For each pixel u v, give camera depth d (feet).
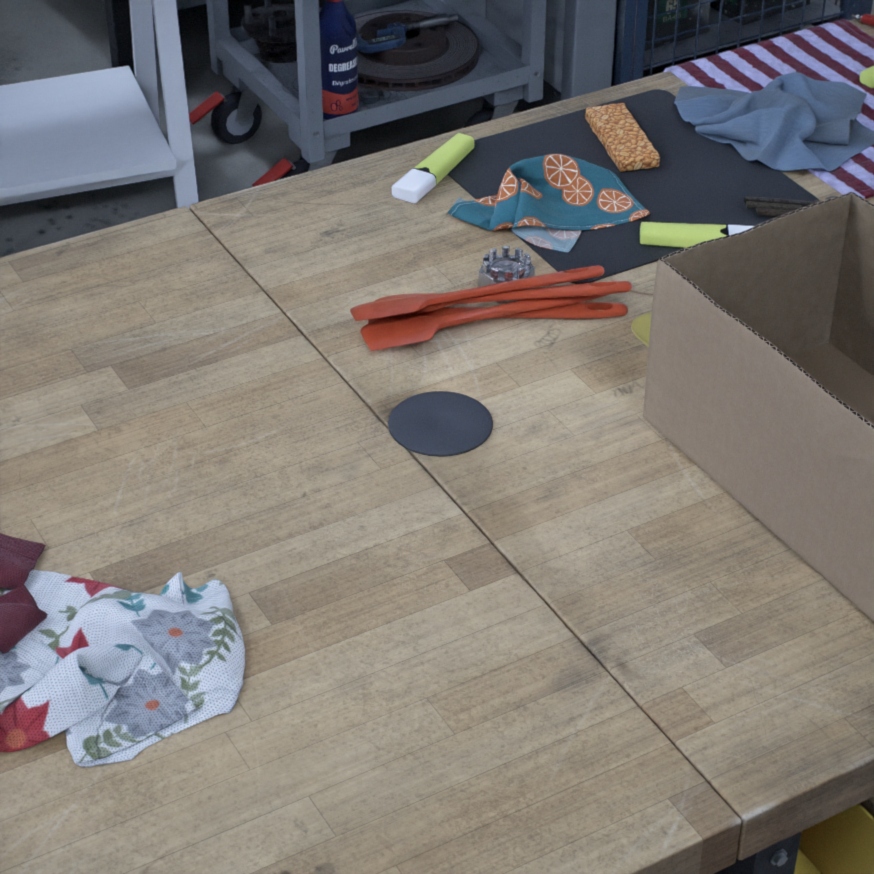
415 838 4.272
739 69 7.094
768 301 5.461
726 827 4.303
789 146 6.555
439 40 11.500
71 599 4.861
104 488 5.217
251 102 11.799
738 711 4.577
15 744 4.470
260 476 5.259
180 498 5.185
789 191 6.427
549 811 4.334
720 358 5.013
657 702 4.600
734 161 6.581
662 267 5.127
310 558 4.998
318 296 5.944
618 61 11.716
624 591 4.903
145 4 11.410
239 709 4.577
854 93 6.843
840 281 5.566
